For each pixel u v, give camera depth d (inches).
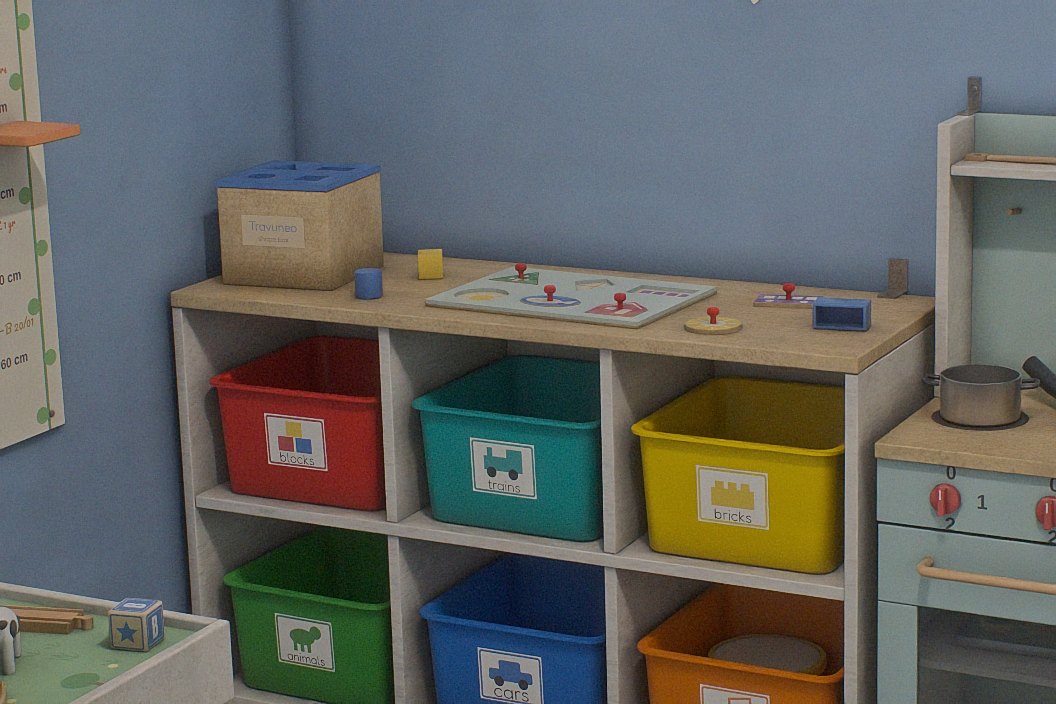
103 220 117.07
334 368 131.01
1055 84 110.86
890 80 114.58
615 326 111.09
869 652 109.16
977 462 103.23
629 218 122.88
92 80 115.37
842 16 114.99
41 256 112.40
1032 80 111.33
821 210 117.77
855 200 116.81
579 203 124.05
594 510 114.09
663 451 110.84
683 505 111.16
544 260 125.81
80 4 114.07
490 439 115.26
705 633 120.41
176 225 122.42
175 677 89.42
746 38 117.58
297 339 131.04
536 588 128.06
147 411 121.62
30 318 112.09
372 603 133.43
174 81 121.20
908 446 104.62
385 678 122.03
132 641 90.56
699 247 121.37
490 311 114.52
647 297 115.33
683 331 109.86
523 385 125.63
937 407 110.59
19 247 110.94
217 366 124.50
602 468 111.98
